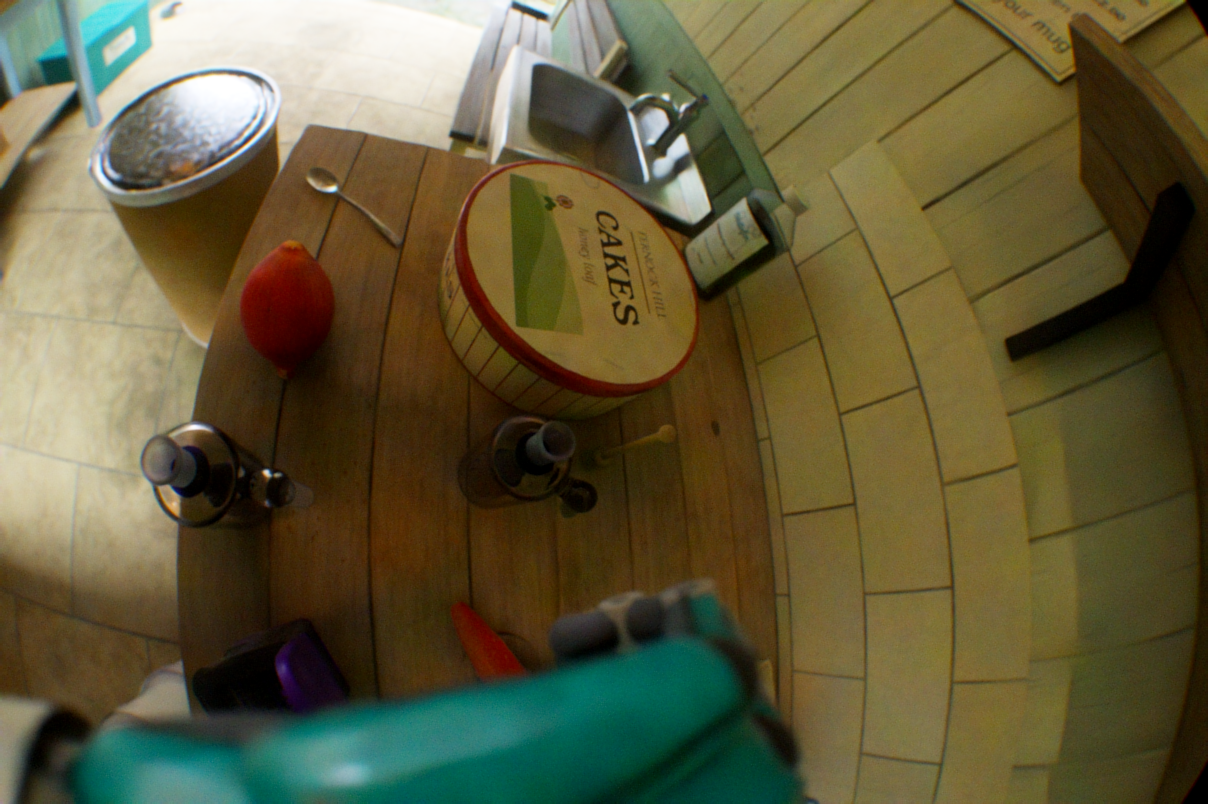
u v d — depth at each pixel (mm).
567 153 719
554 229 300
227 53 1006
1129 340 112
